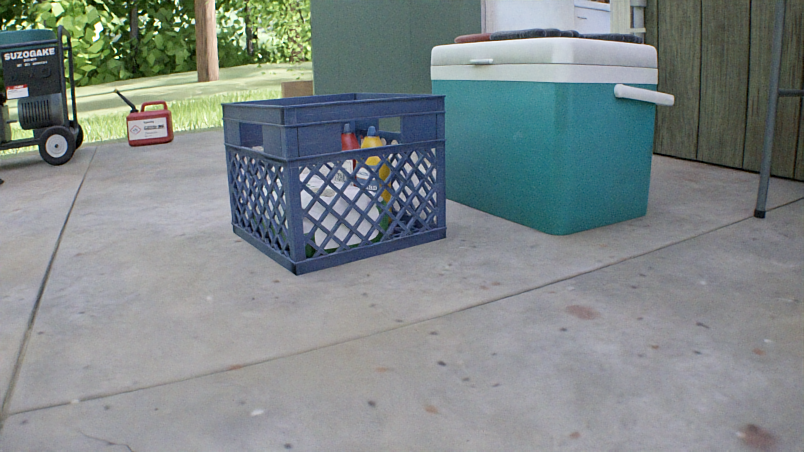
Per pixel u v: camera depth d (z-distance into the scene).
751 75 1.611
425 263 0.946
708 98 1.786
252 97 8.648
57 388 0.548
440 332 0.693
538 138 1.059
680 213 1.203
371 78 2.753
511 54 1.084
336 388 0.572
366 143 1.118
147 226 1.237
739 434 0.437
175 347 0.659
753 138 1.648
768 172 1.109
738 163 1.719
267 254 1.003
